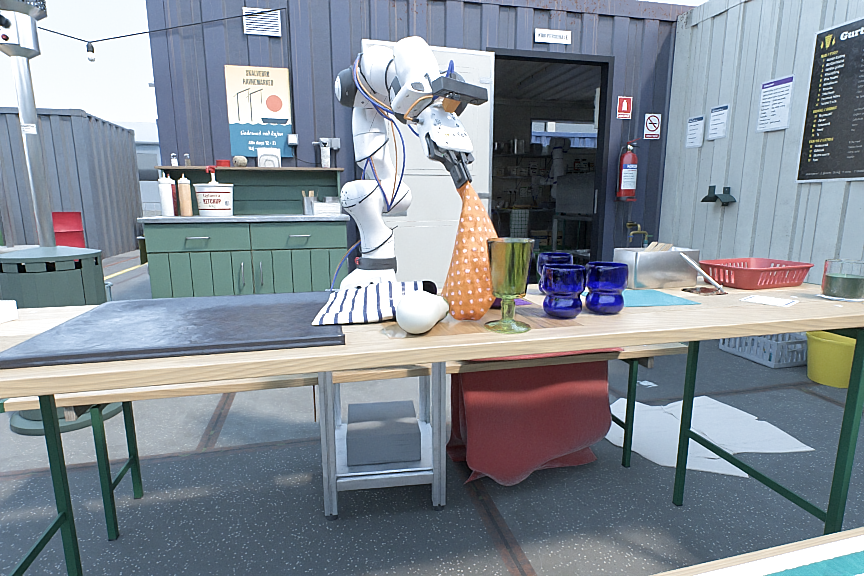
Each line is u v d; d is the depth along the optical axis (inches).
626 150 155.41
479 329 33.64
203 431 81.82
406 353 29.41
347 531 56.77
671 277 49.20
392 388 100.31
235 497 63.43
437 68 38.82
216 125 125.89
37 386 25.00
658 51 151.79
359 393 97.77
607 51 147.87
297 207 132.61
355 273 59.72
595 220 158.84
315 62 129.33
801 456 72.89
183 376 26.60
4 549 54.09
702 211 145.32
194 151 126.42
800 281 49.85
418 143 134.38
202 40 122.26
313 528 57.32
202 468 70.41
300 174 131.24
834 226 107.86
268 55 125.79
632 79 151.44
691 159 147.71
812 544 28.76
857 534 29.60
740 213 131.56
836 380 99.33
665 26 150.82
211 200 113.42
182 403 93.32
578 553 53.03
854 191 104.17
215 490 65.00
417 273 141.05
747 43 127.86
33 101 79.12
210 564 51.69
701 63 142.26
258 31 123.85
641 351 66.45
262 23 123.82
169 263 108.78
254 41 124.43
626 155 148.99
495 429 64.45
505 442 64.35
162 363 26.90
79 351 26.98
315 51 128.84
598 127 154.77
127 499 63.12
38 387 25.02
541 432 66.10
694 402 92.18
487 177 143.00
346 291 43.12
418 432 60.80
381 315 35.14
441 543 54.69
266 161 125.57
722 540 54.95
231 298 42.67
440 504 60.38
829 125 107.79
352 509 60.83
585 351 63.22
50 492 64.73
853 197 104.41
